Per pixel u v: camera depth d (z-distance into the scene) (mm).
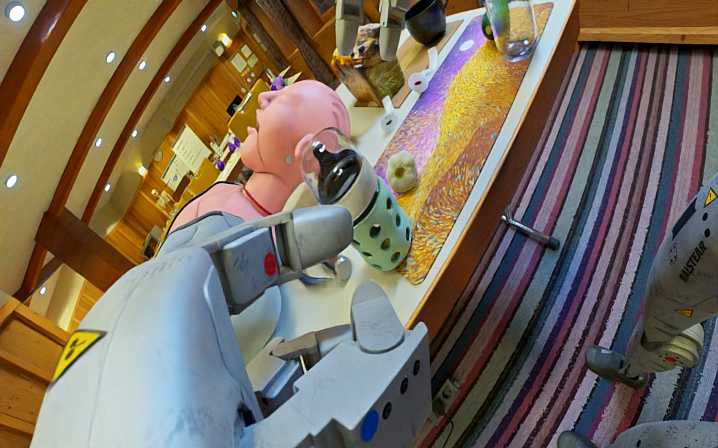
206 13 4045
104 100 2389
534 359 695
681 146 553
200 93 5821
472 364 832
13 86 929
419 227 314
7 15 709
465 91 383
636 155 681
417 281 278
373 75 490
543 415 597
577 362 595
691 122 542
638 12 691
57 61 1309
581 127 911
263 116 424
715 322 347
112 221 4822
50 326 1560
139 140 5205
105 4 1512
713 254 131
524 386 678
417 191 347
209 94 5966
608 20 834
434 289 267
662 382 399
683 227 176
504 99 316
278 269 117
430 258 281
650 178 614
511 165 291
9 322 1217
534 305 775
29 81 1012
